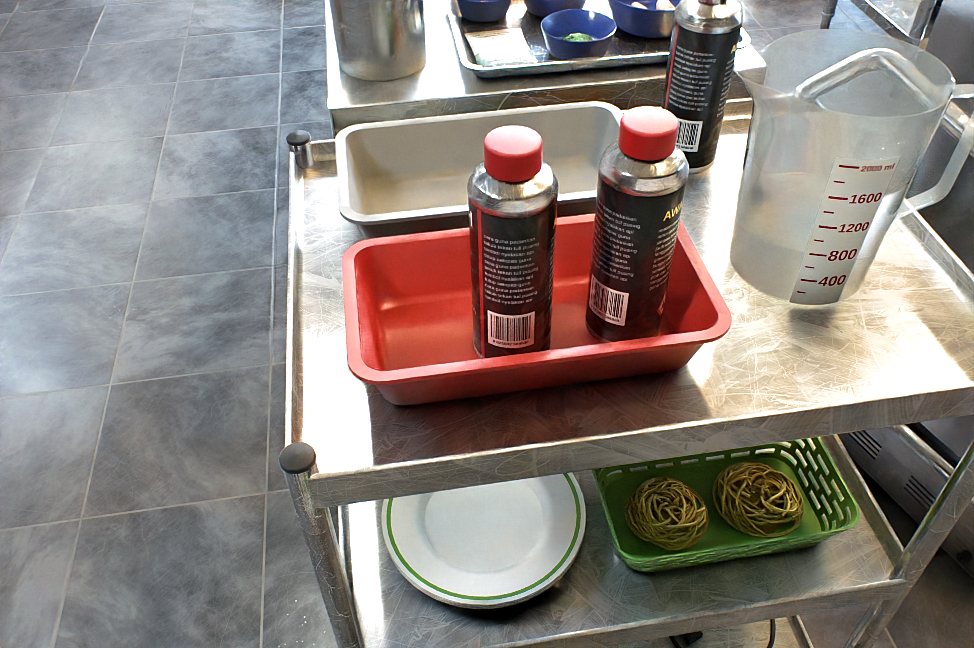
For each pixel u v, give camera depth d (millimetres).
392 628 872
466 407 669
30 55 2960
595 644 862
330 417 664
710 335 639
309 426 658
